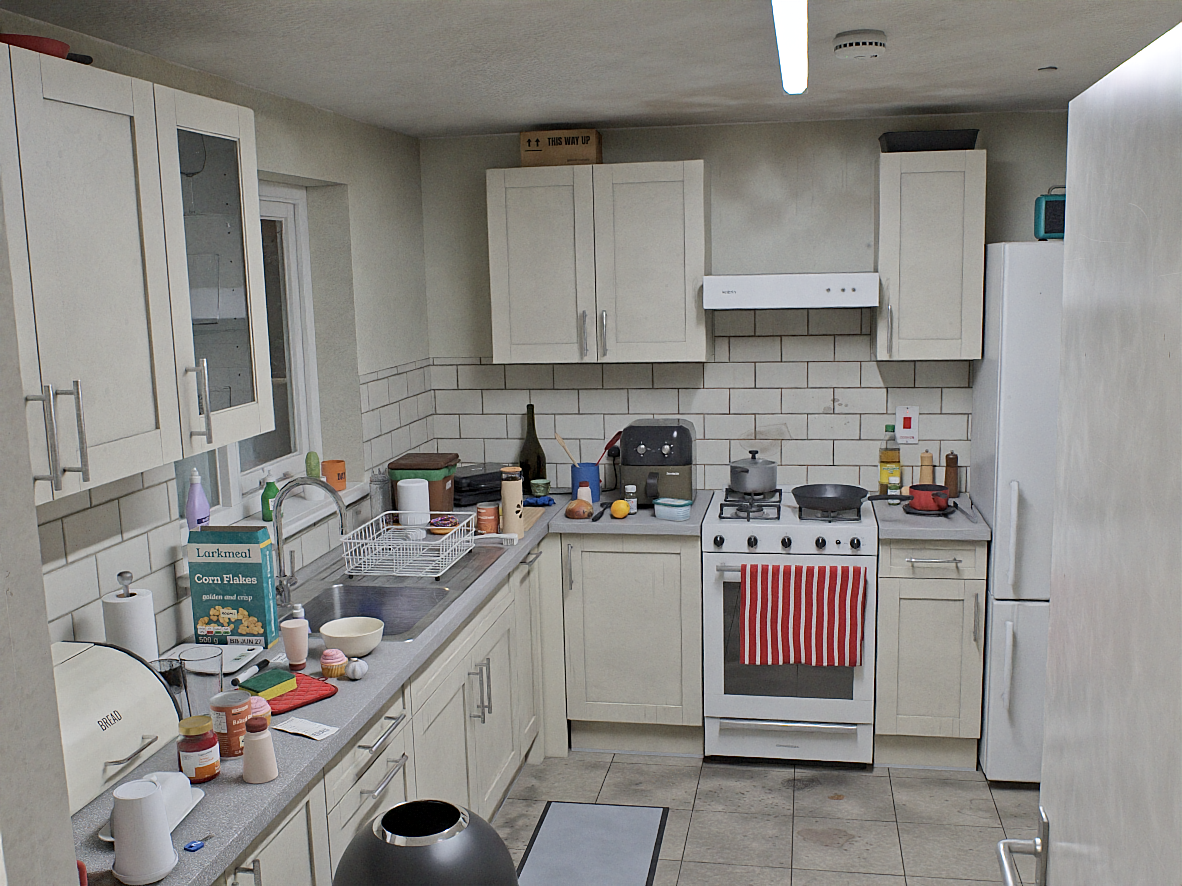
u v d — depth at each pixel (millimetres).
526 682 3932
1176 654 895
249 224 2475
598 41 2662
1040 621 3710
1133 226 1048
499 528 3828
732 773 4039
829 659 3864
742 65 3034
